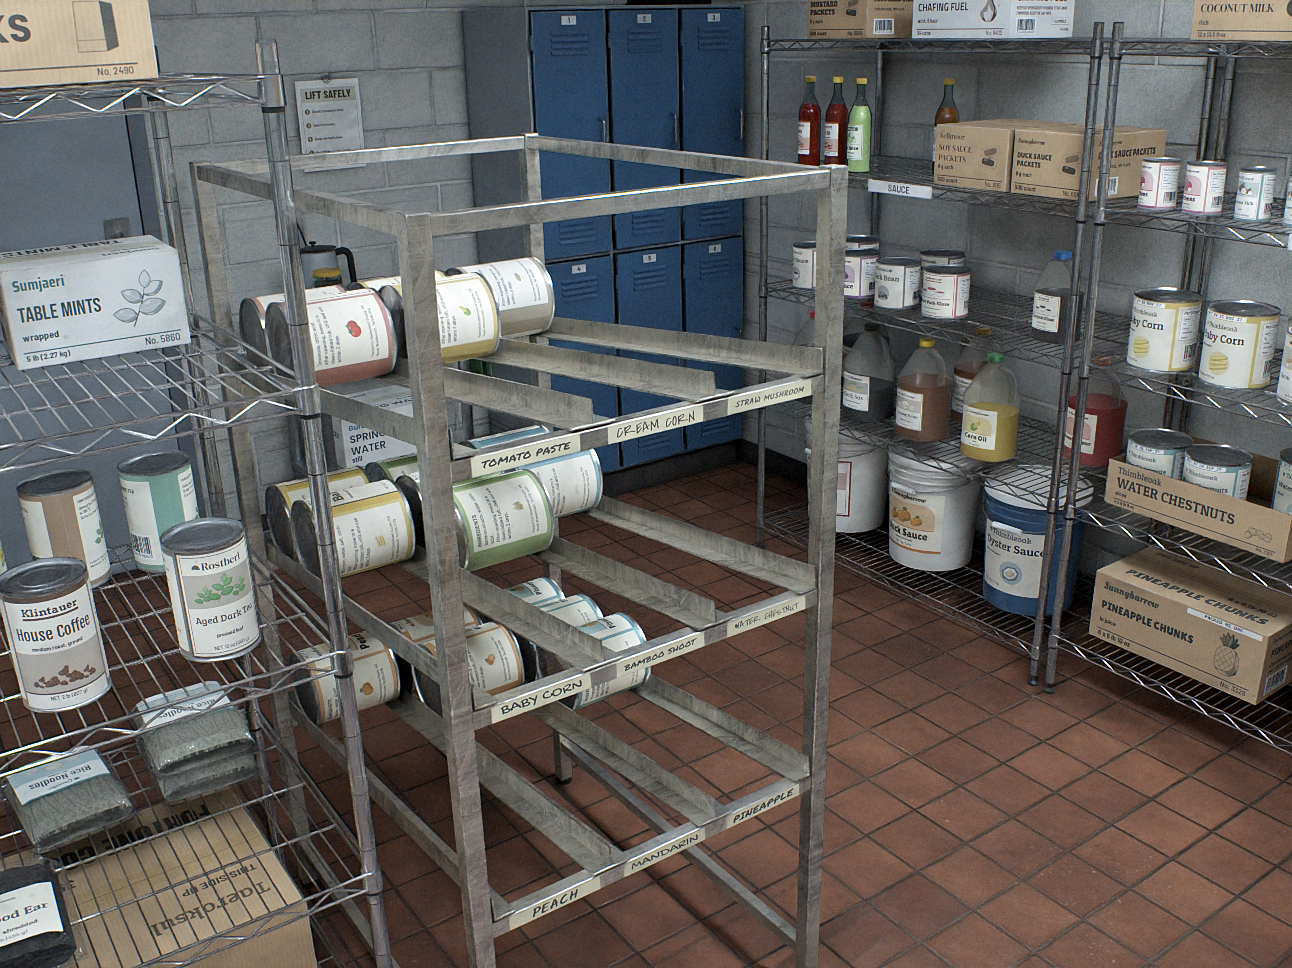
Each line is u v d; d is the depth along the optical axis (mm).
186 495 1904
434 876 2629
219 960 1793
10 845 2745
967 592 3877
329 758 3070
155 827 2031
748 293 4817
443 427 1462
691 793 2004
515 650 2413
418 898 2561
